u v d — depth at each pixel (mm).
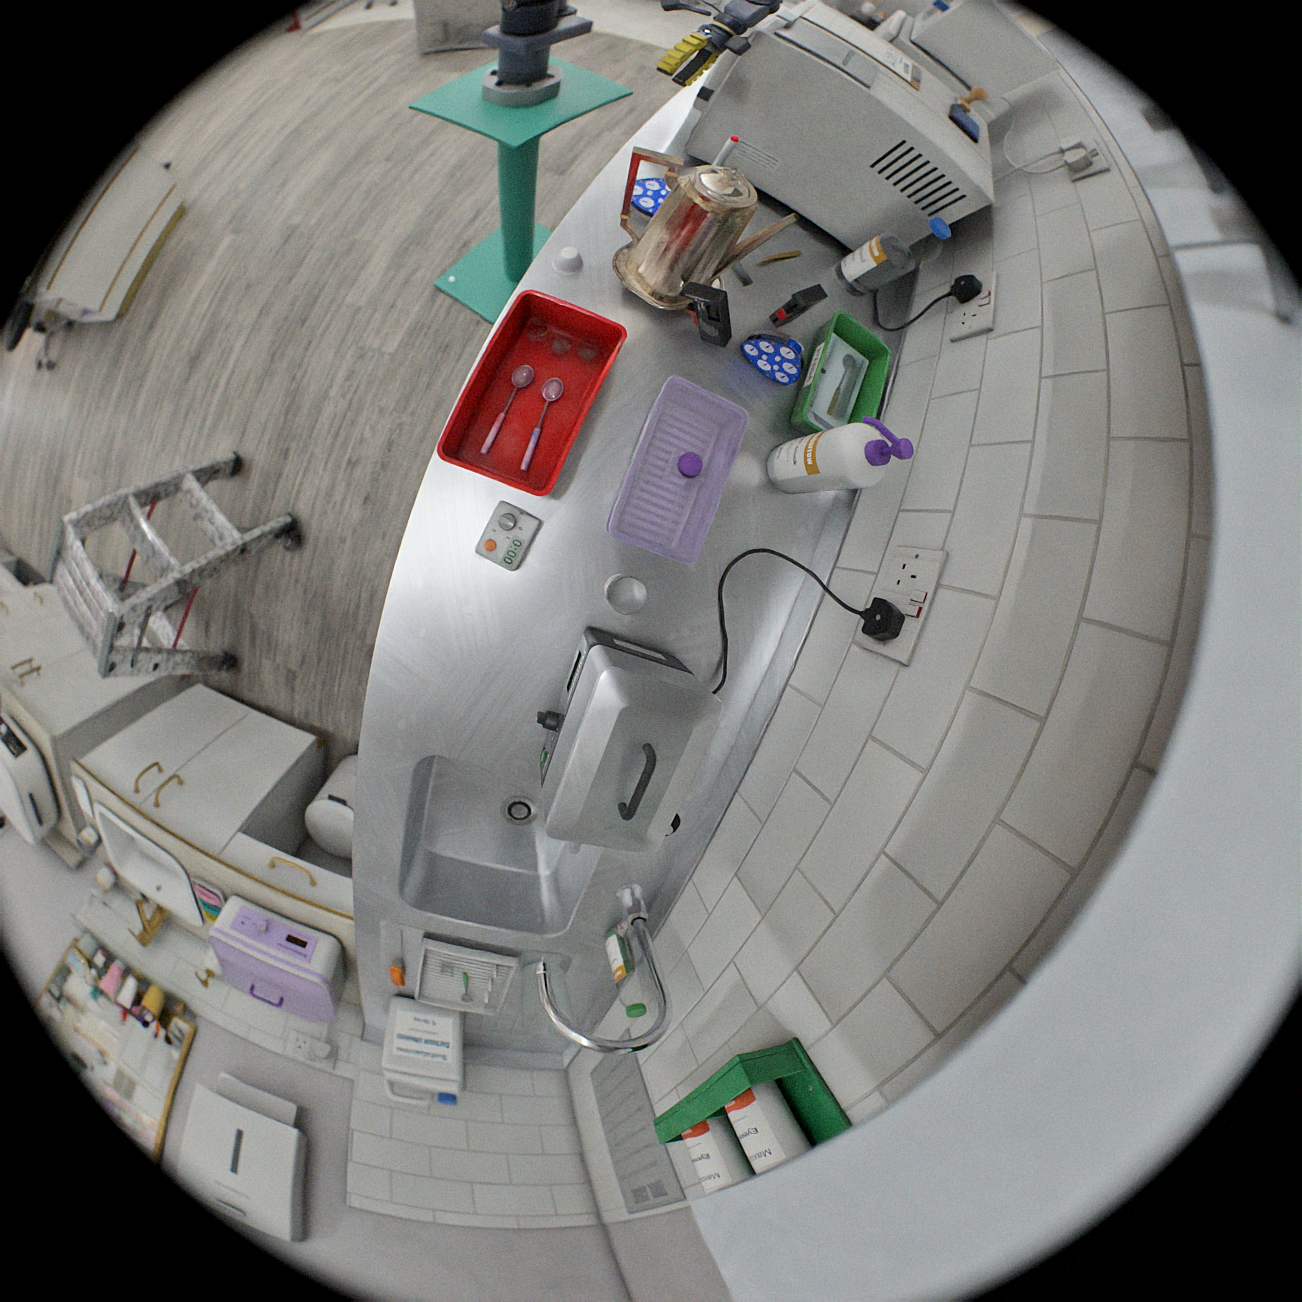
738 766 703
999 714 328
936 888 320
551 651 615
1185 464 158
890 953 328
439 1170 365
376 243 917
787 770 597
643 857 753
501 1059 797
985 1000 213
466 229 1011
